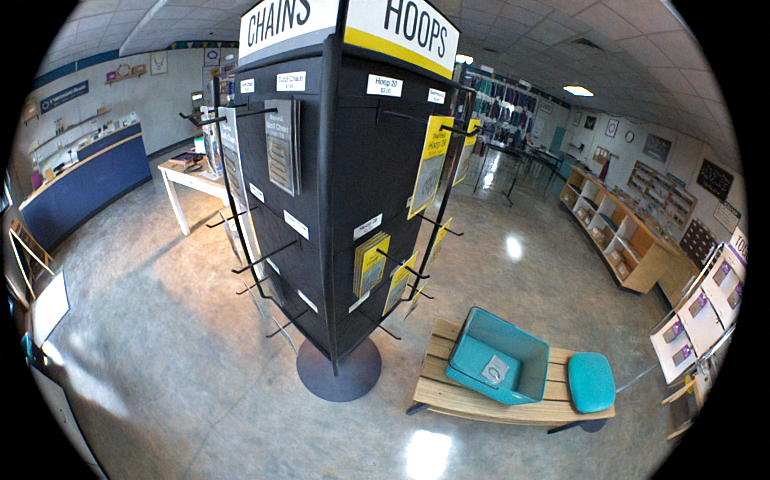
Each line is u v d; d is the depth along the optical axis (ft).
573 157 19.052
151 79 8.651
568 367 2.037
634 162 9.238
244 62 0.850
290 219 1.059
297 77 0.623
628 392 2.042
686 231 3.701
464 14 7.848
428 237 6.984
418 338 4.102
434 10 0.672
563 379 1.950
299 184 0.833
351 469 1.943
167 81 10.197
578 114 17.898
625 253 6.087
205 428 1.865
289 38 0.590
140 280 3.697
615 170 11.874
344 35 0.489
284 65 0.641
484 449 2.156
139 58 6.570
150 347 2.557
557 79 12.661
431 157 0.702
